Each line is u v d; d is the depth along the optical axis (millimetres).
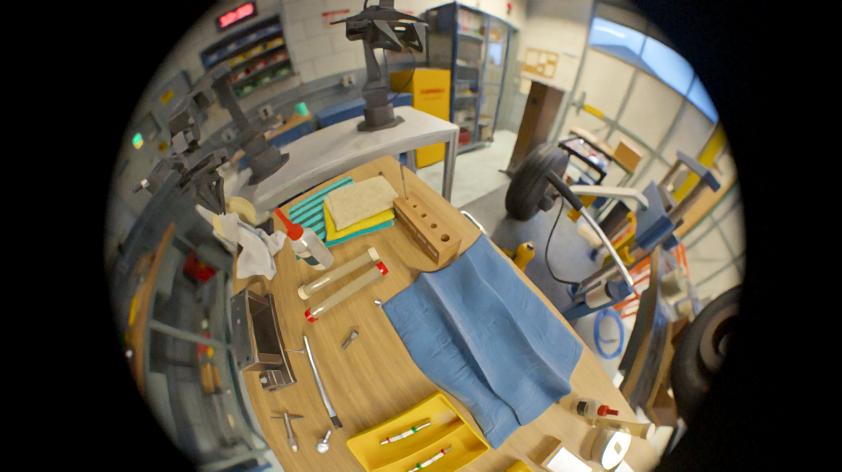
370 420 151
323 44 683
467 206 953
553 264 732
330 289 258
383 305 243
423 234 260
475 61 1329
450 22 757
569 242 802
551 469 70
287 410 139
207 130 530
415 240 308
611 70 707
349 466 102
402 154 1768
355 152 463
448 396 172
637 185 1286
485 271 268
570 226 868
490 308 224
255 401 133
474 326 223
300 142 604
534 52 1356
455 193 1685
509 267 265
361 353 205
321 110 1093
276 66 604
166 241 387
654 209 240
